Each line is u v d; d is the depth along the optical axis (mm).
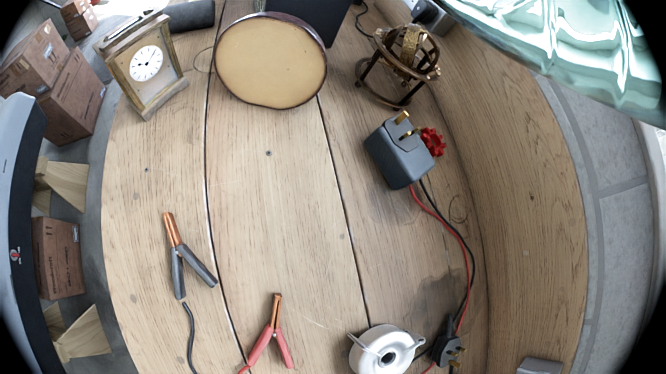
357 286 220
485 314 269
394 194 269
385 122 236
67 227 528
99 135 814
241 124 232
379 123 297
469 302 264
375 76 330
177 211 183
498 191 270
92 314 490
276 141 240
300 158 243
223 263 185
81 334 332
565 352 93
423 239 265
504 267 255
